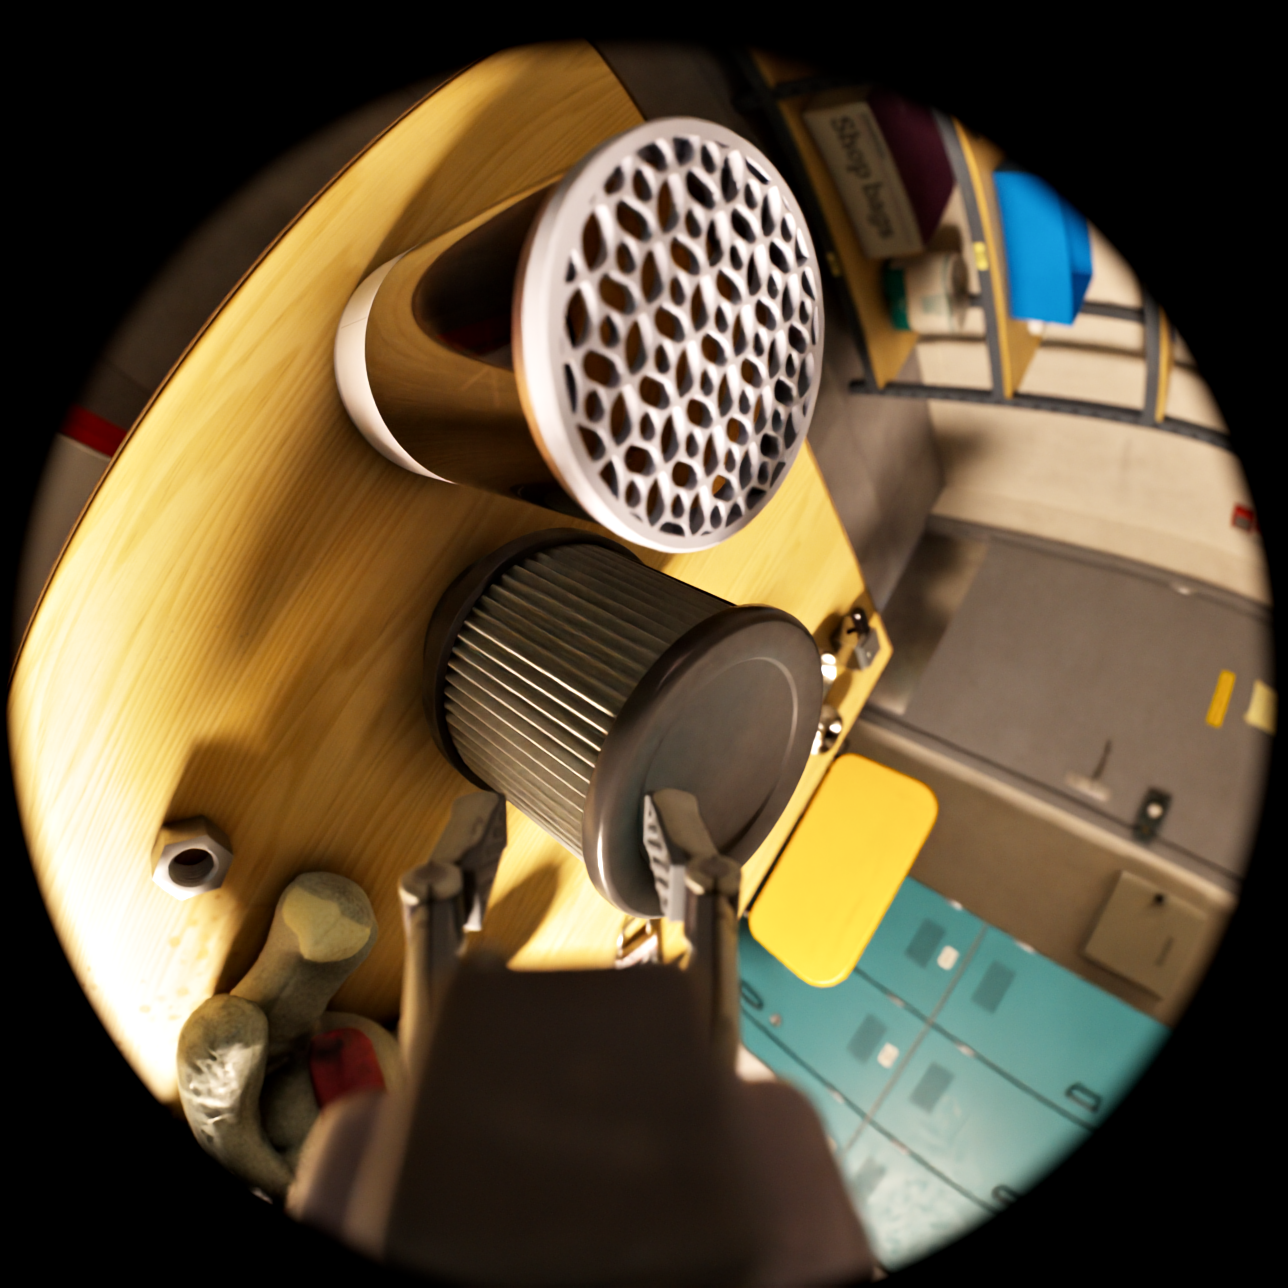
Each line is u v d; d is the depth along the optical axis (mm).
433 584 269
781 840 686
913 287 1364
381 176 187
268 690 233
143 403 634
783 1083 56
